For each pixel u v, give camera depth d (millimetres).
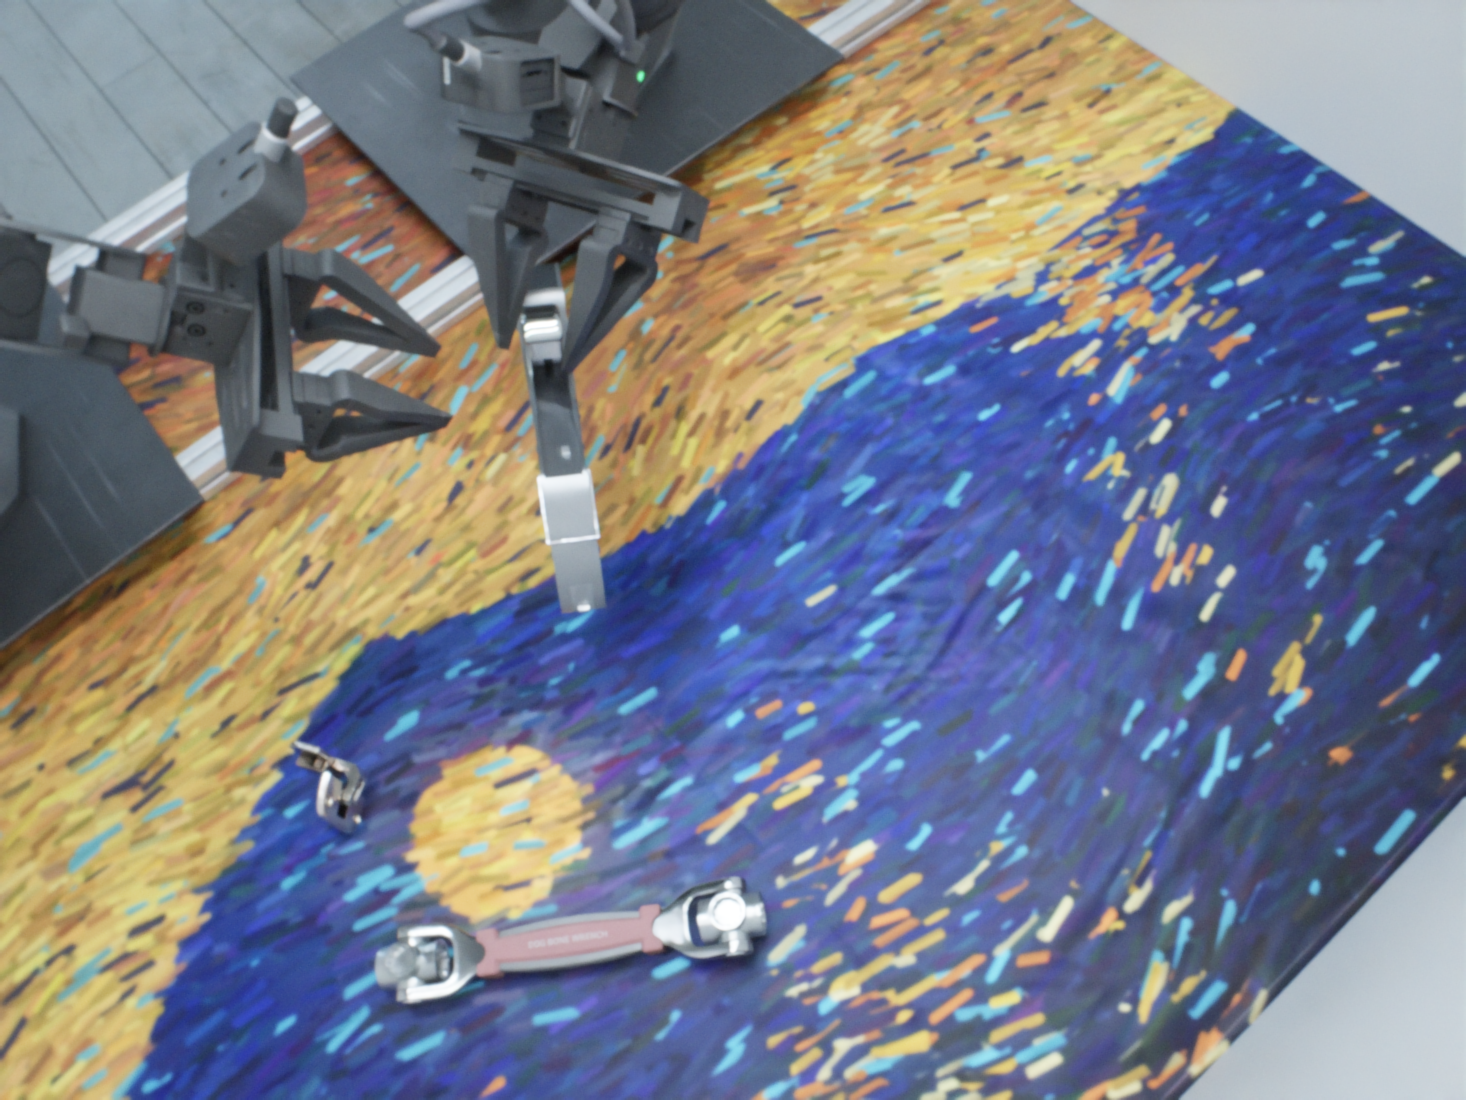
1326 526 861
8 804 847
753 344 968
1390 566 844
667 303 993
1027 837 783
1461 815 700
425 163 1036
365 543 917
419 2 1132
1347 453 885
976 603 856
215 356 568
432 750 840
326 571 909
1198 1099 629
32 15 2371
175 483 911
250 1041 764
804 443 924
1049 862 775
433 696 858
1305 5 915
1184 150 1023
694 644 859
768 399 944
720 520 901
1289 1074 453
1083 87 1064
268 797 834
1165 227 988
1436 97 878
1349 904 748
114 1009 778
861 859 785
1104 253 981
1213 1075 665
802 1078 730
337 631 886
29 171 2163
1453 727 791
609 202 633
